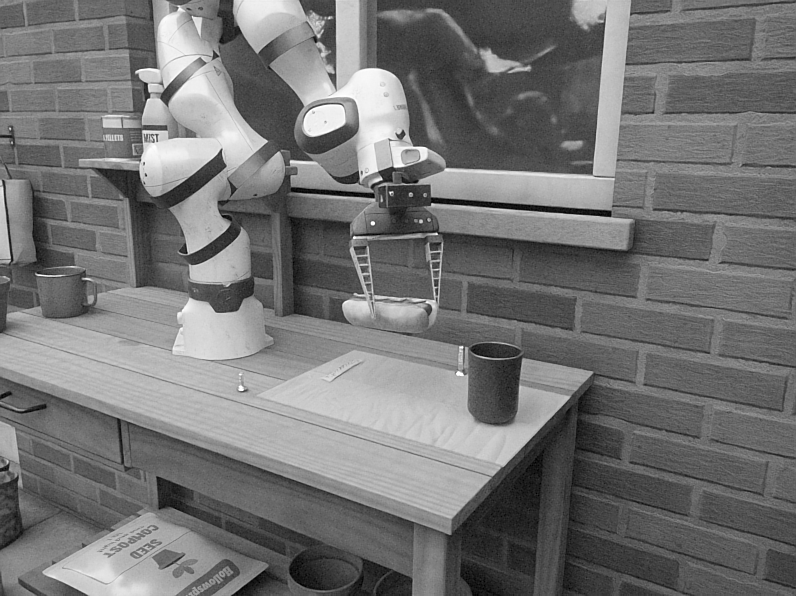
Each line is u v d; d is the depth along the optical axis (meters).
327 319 1.517
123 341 1.328
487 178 1.335
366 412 1.013
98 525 2.192
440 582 0.807
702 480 1.158
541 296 1.242
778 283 1.037
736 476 1.127
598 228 1.128
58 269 1.536
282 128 2.626
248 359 1.236
